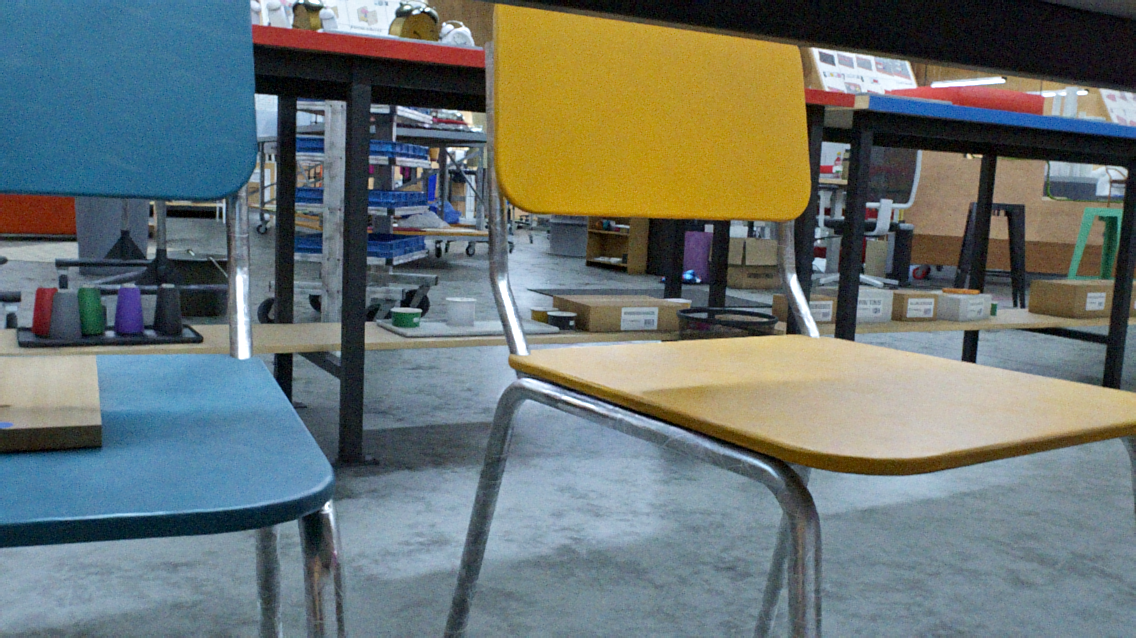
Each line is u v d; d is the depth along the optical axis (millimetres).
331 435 2413
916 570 1717
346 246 2115
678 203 1023
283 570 1582
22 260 6140
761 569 1687
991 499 2156
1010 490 2232
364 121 2084
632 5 449
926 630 1478
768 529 1891
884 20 519
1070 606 1594
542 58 935
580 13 448
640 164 997
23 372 665
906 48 529
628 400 758
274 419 625
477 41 16424
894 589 1628
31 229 7693
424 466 2192
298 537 1728
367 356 3493
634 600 1534
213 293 3897
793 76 1120
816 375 875
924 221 8172
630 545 1770
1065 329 3541
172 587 1497
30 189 780
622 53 988
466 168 15574
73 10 793
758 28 483
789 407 736
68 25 791
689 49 1036
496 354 3664
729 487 2149
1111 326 3390
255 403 665
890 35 522
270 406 658
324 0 2548
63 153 789
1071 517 2057
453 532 1791
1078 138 3149
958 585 1659
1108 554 1845
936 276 8732
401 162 3932
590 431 2581
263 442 570
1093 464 2498
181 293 3842
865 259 7776
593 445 2442
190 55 822
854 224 2751
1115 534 1962
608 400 781
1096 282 3891
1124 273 3348
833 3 502
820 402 760
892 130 2781
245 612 1425
